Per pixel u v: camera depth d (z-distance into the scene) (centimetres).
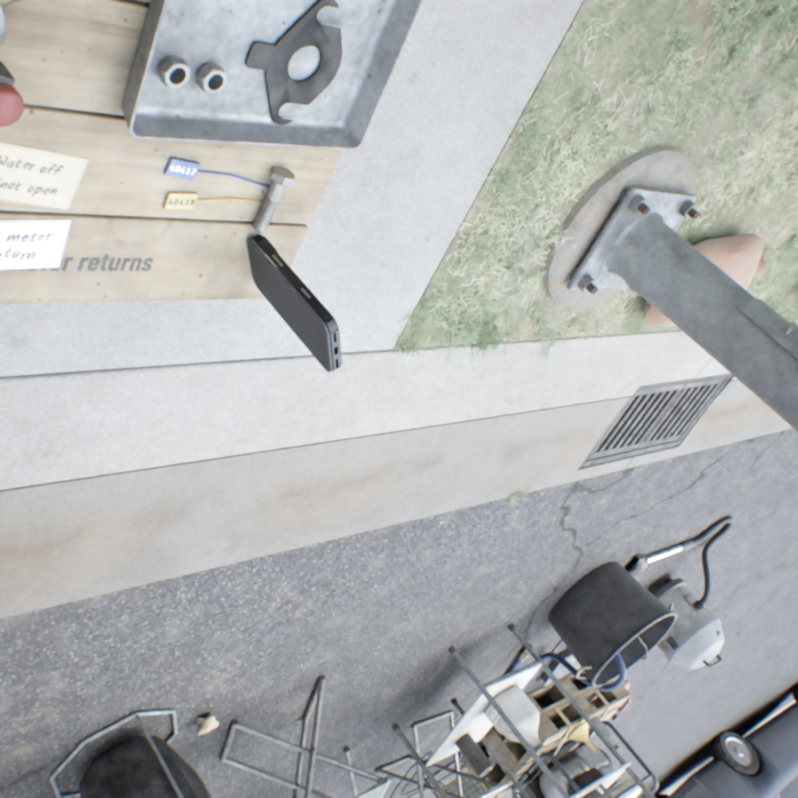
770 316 227.0
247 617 282.8
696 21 215.0
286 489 248.5
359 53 101.3
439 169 196.2
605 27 198.6
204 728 307.0
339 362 106.8
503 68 187.0
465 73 181.9
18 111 75.9
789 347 221.5
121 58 86.3
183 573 246.2
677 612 525.7
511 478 326.3
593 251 244.1
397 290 215.5
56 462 190.2
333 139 104.6
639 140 233.9
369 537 293.8
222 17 89.1
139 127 89.5
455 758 468.4
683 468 428.7
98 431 190.7
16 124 84.7
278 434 228.2
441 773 551.0
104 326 172.2
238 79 94.7
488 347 255.4
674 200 249.4
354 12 97.3
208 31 89.2
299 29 94.4
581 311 274.8
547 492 353.4
